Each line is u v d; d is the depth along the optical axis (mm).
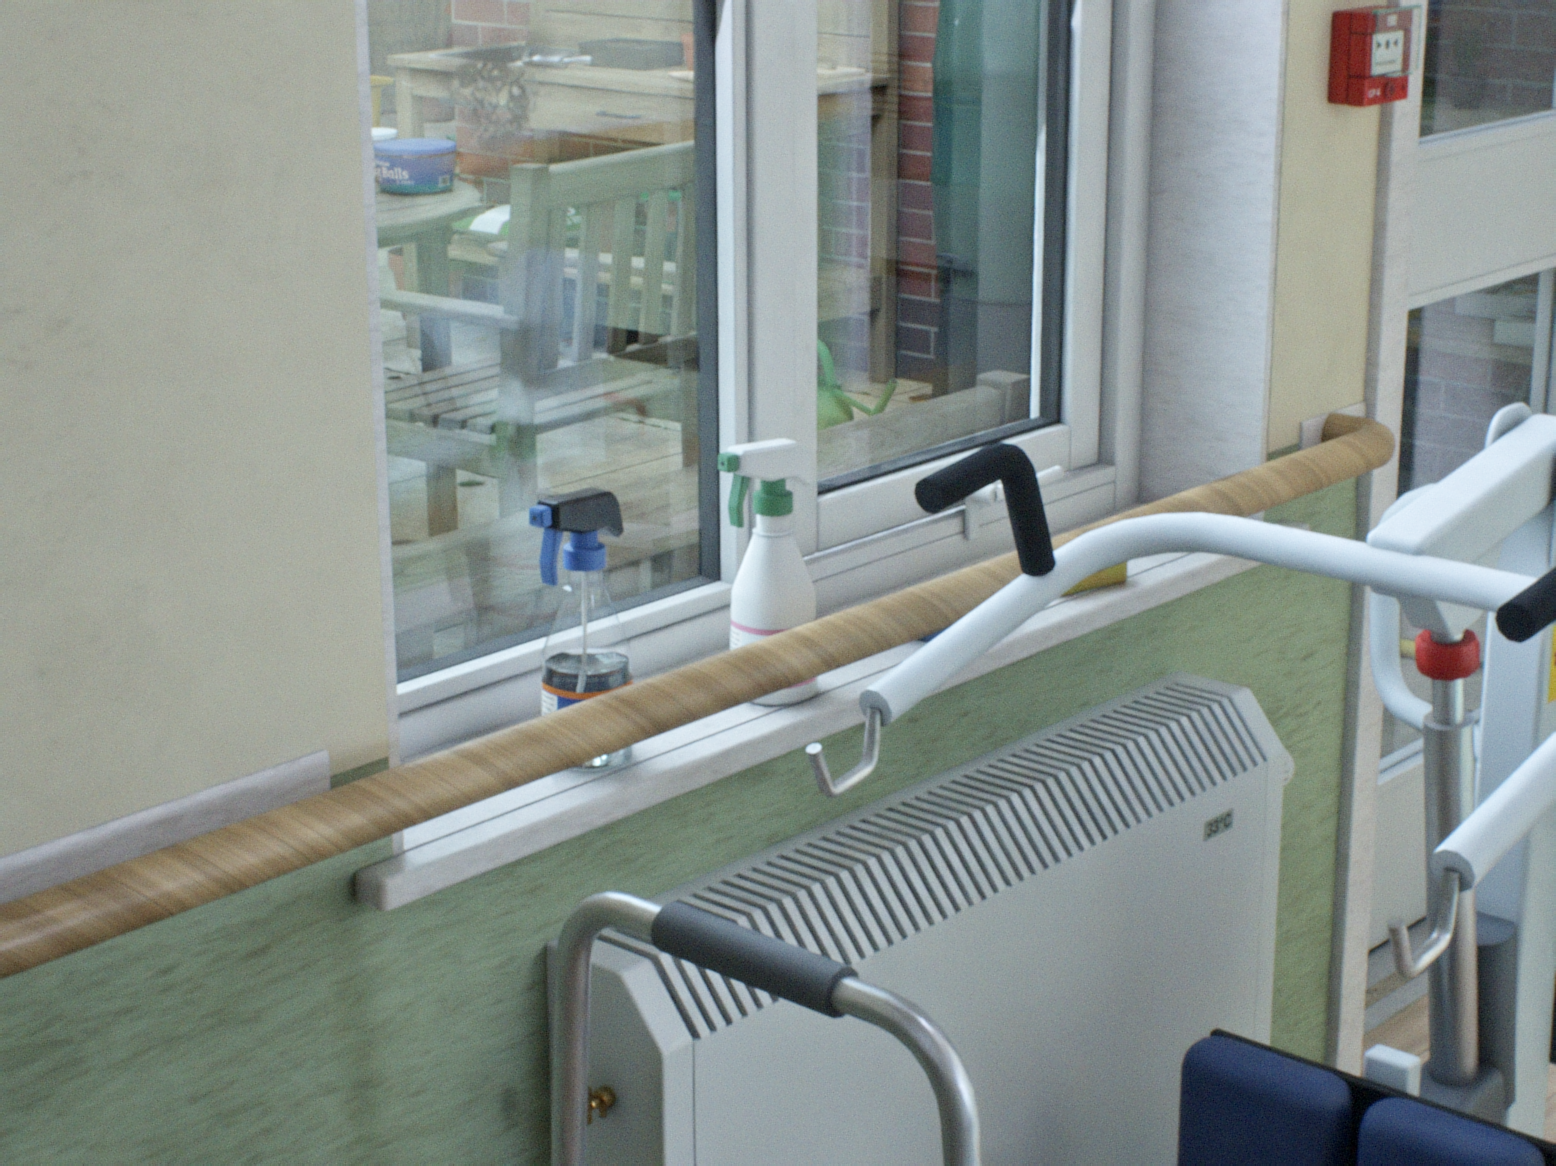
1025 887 2488
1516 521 2351
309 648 1976
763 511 2362
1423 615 2310
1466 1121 2336
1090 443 2968
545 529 2184
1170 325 2945
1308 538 2294
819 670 2268
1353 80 2842
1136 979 2662
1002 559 2460
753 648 2223
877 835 2440
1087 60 2834
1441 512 2280
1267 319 2865
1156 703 2764
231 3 1821
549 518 2168
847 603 2674
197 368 1856
